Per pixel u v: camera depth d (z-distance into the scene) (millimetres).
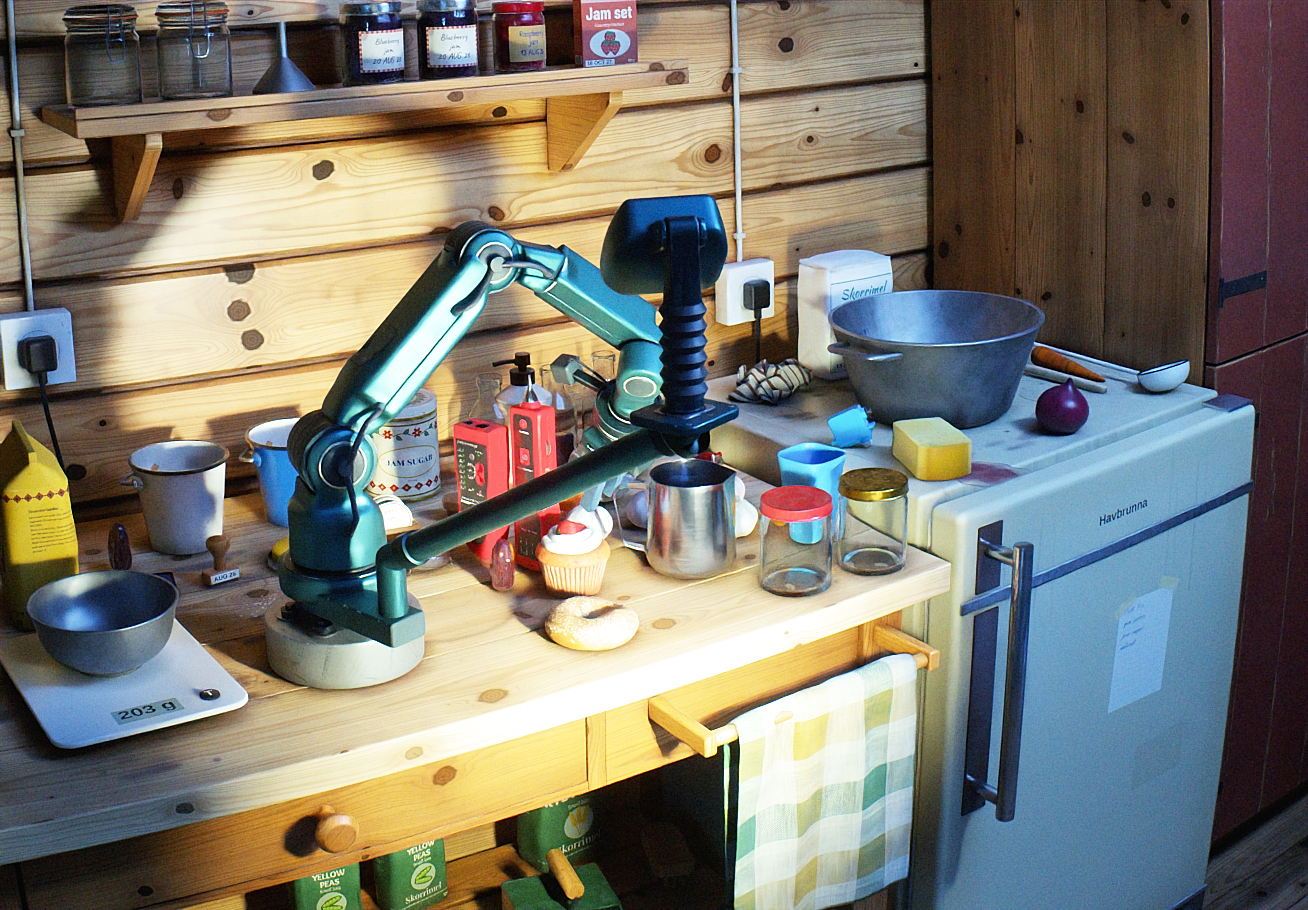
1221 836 2018
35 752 1147
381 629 1225
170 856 1134
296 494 1337
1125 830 1671
